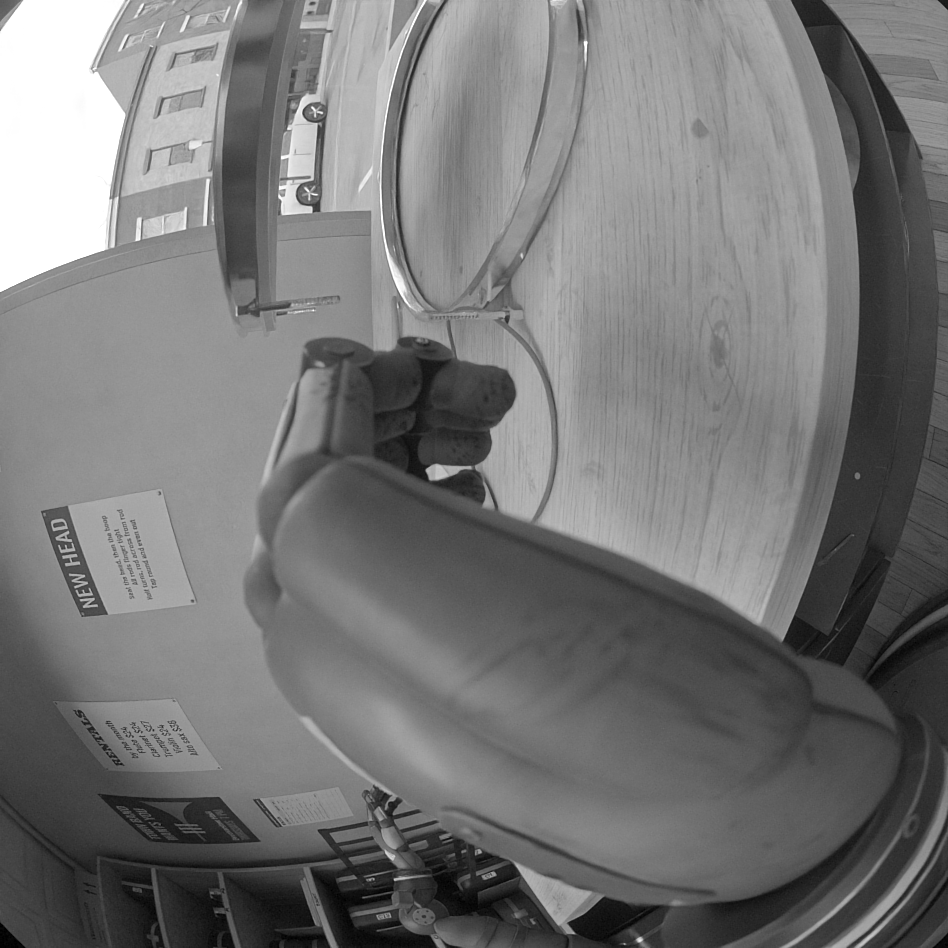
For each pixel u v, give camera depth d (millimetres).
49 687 569
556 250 208
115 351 524
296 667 51
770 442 121
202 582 707
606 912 1146
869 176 214
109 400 542
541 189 196
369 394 73
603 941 860
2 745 465
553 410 234
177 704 742
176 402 602
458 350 347
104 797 686
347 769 1010
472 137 262
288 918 1030
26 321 409
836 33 127
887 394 276
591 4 119
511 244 227
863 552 318
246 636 777
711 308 133
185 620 709
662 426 167
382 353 82
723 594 146
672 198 134
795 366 107
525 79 188
